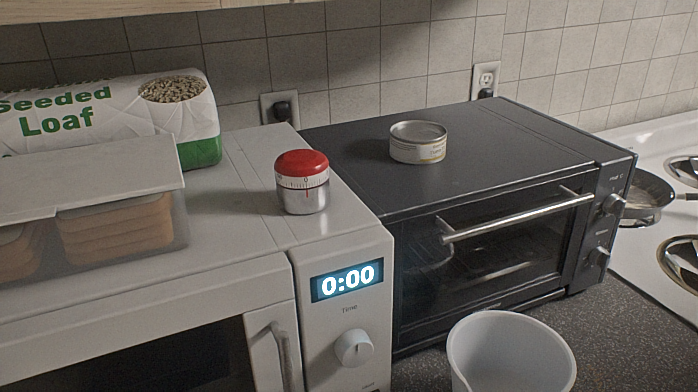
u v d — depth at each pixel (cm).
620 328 78.8
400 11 91.5
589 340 76.7
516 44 106.2
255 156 70.2
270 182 63.0
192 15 77.1
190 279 46.3
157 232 49.0
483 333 67.0
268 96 87.6
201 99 61.7
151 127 59.8
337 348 54.7
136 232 48.1
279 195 55.8
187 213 56.5
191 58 79.8
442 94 103.9
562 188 68.0
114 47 74.5
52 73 72.6
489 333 67.2
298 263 48.4
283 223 54.3
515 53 107.2
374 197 63.3
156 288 45.2
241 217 55.6
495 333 67.2
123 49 75.1
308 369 55.5
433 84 101.8
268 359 52.2
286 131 78.4
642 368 71.7
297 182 53.5
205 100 61.9
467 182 66.5
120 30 73.8
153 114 59.6
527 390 67.2
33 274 46.9
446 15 95.9
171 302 44.1
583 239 77.5
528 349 66.1
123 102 58.3
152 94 59.8
